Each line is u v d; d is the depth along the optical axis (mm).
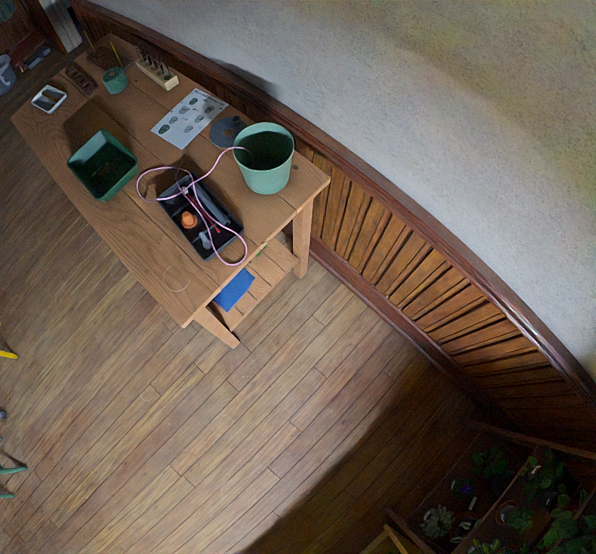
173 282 986
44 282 1913
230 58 1055
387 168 974
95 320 1857
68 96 1178
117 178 1068
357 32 650
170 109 1132
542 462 1005
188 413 1743
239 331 1840
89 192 1061
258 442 1709
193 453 1694
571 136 471
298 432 1719
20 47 2340
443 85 614
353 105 863
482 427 1515
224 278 987
